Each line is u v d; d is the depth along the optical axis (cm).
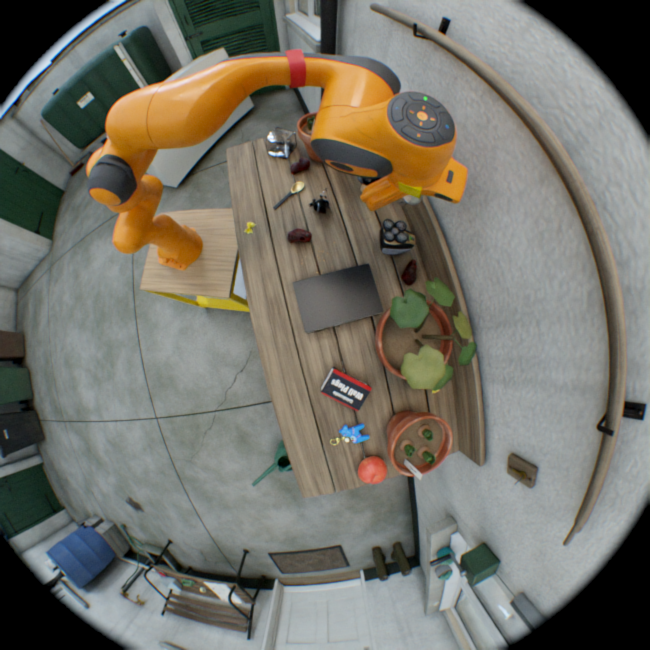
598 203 10.7
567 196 15.8
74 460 140.2
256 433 143.8
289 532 135.8
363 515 136.5
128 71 76.1
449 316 57.2
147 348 149.7
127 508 136.2
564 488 17.3
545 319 27.1
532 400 31.4
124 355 149.6
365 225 66.3
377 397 62.1
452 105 28.6
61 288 157.1
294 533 135.7
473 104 23.6
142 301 152.8
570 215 16.6
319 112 21.4
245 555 127.0
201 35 71.7
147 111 15.4
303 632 63.1
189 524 136.1
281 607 96.2
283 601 104.7
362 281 62.0
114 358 149.5
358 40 38.8
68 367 149.6
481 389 50.4
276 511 138.0
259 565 131.5
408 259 65.2
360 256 65.5
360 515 136.6
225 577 125.8
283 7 62.1
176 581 85.4
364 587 106.2
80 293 155.5
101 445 142.7
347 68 16.9
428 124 15.2
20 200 86.6
